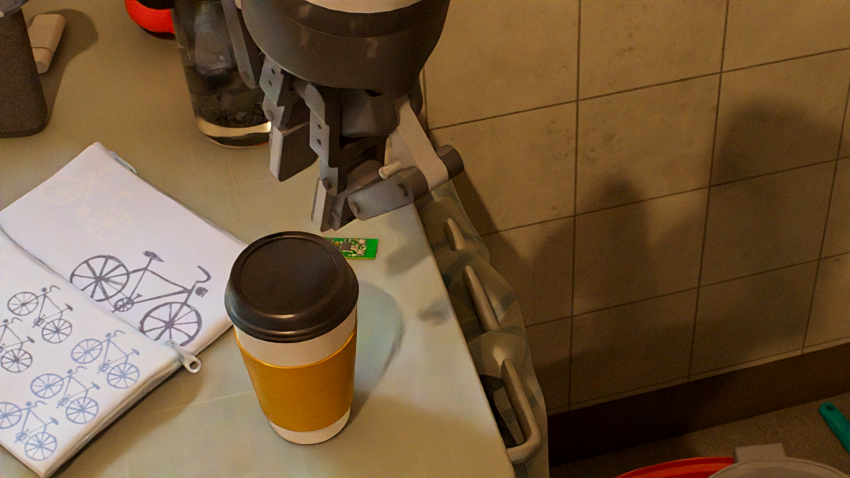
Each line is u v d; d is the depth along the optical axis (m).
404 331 0.863
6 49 0.950
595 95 1.478
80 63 1.056
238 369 0.848
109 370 0.826
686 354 1.784
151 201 0.930
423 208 1.102
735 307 1.749
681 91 1.503
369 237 0.918
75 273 0.899
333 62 0.524
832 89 1.554
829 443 1.868
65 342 0.848
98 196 0.937
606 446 1.863
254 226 0.929
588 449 1.858
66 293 0.874
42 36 1.059
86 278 0.896
